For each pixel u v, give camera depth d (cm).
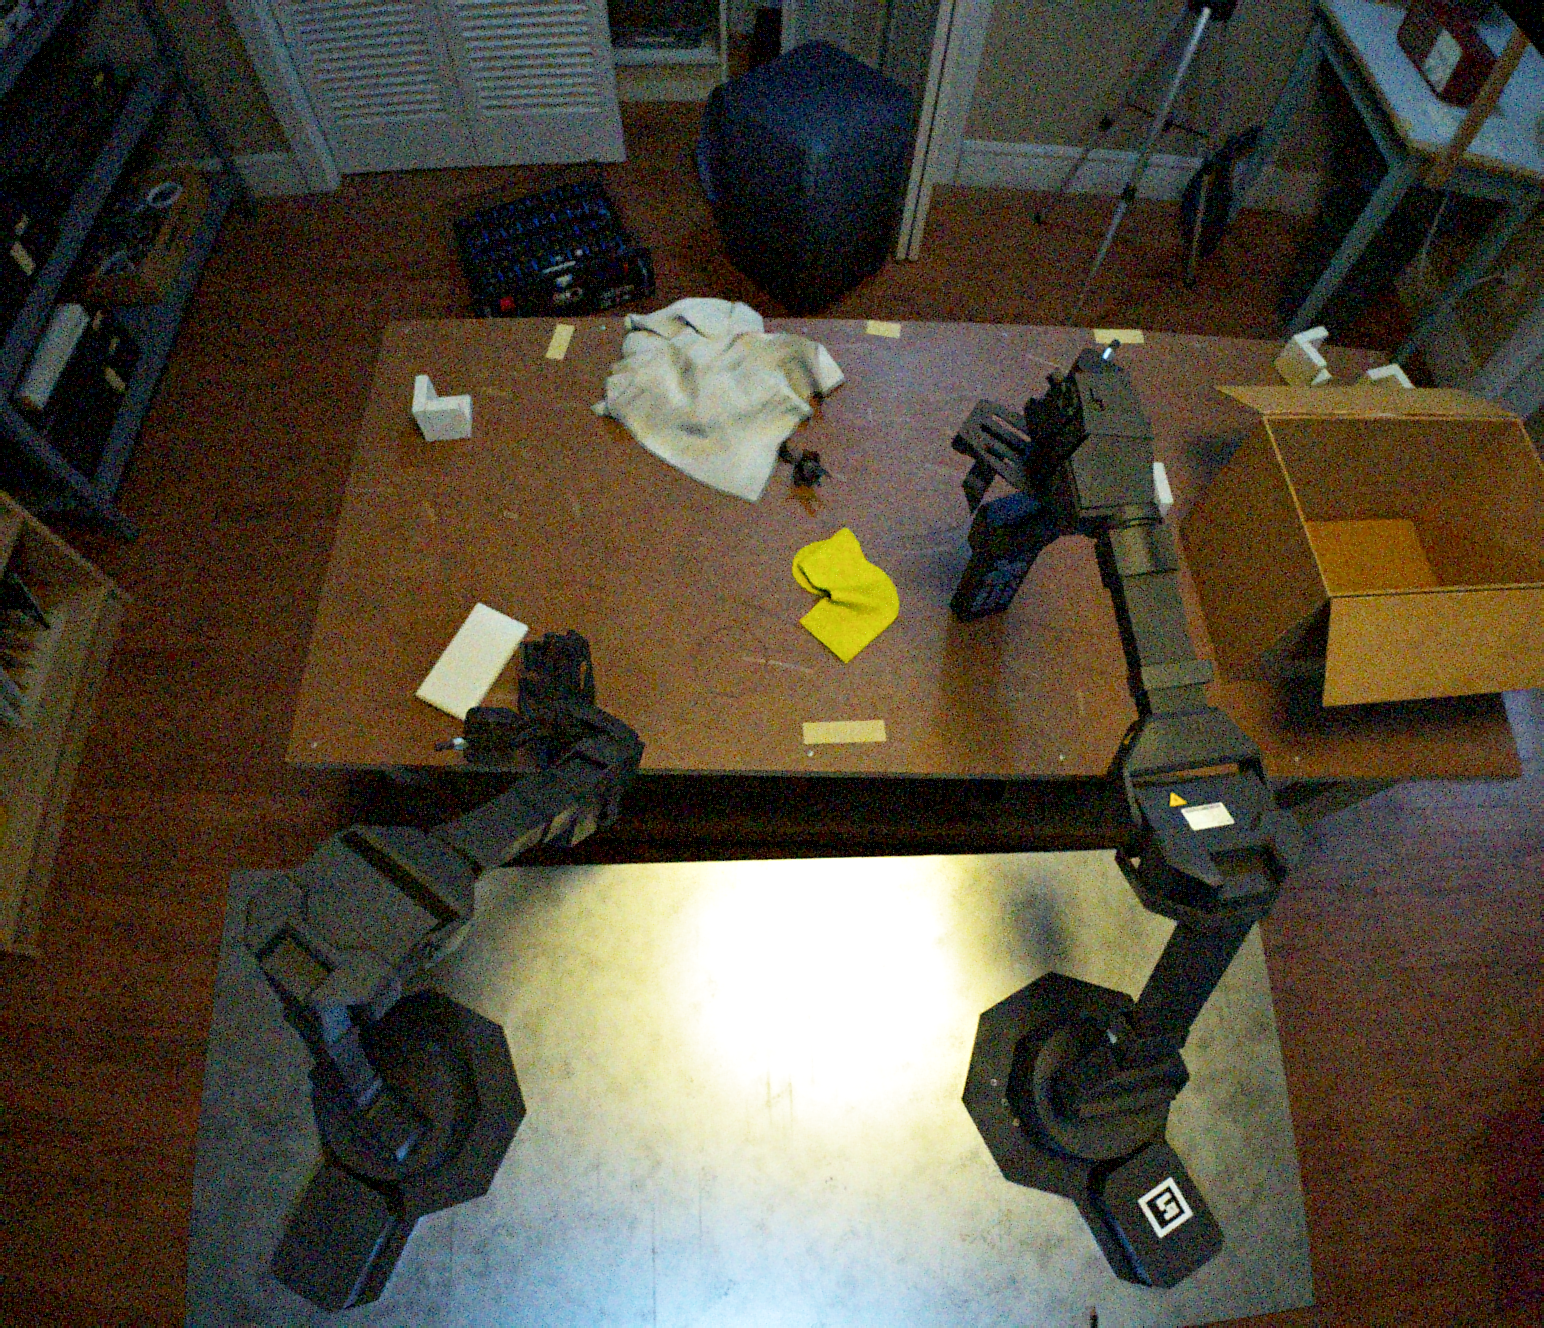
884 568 102.9
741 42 278.4
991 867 91.8
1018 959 88.3
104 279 206.0
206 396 221.8
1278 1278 76.4
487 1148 80.8
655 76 258.0
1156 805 54.5
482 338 116.3
